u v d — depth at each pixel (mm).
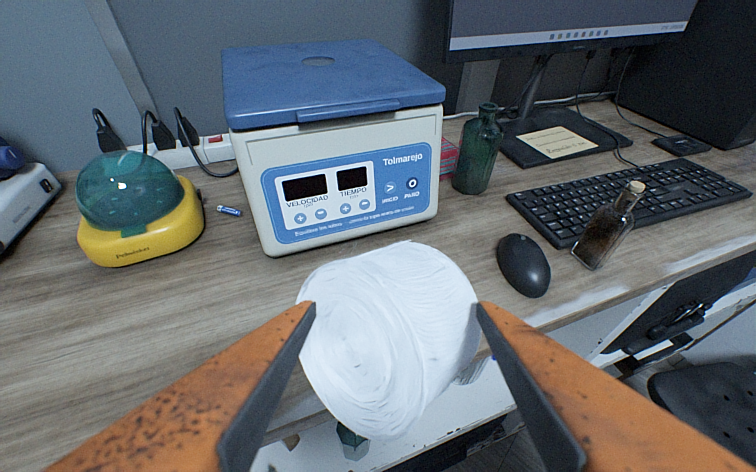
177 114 552
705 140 742
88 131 601
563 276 442
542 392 73
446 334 112
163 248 437
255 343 94
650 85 819
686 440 57
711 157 699
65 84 546
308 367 140
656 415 63
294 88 375
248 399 71
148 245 426
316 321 133
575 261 464
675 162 654
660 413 64
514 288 425
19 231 465
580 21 604
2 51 494
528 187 599
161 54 566
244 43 599
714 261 481
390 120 392
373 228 463
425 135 419
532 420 74
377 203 444
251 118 330
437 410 733
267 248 420
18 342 355
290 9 590
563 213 518
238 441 64
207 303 398
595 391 71
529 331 99
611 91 970
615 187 576
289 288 417
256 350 90
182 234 445
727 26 667
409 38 700
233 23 574
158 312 387
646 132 784
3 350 348
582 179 600
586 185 582
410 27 686
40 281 417
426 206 478
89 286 413
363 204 435
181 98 620
